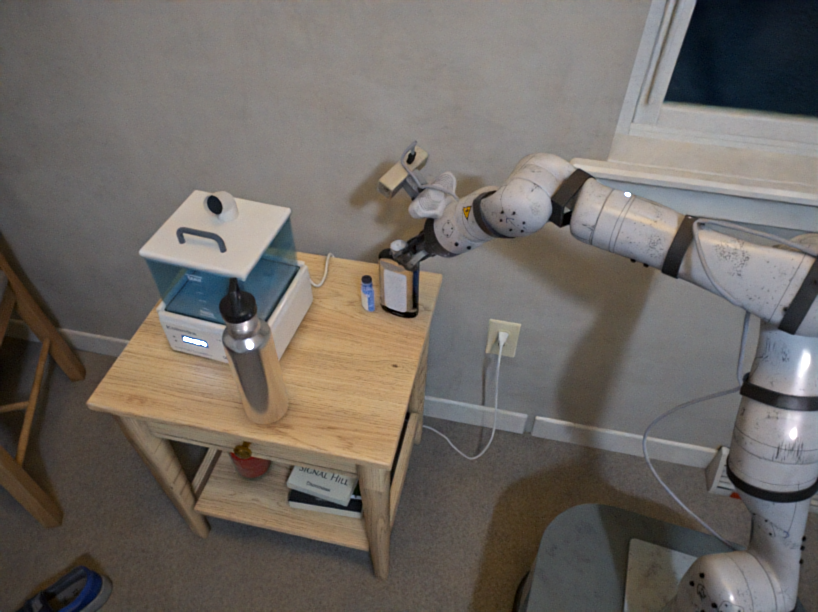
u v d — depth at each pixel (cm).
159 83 109.7
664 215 65.4
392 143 108.2
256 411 93.8
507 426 161.8
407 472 155.1
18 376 175.1
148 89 111.1
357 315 113.4
